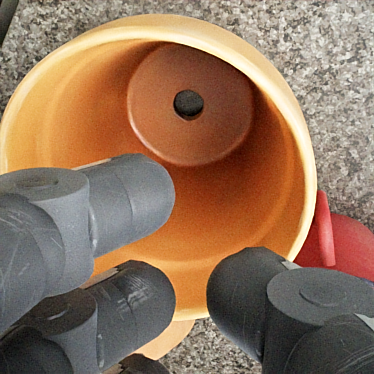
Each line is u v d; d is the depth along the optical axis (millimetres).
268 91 217
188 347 449
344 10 324
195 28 220
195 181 354
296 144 238
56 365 115
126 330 133
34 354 114
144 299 138
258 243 282
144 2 335
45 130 273
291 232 252
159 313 141
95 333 128
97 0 338
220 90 341
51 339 118
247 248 151
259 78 215
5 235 98
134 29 213
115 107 343
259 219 287
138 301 137
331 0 323
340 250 336
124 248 302
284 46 337
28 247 100
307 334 118
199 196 341
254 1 328
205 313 269
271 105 256
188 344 448
